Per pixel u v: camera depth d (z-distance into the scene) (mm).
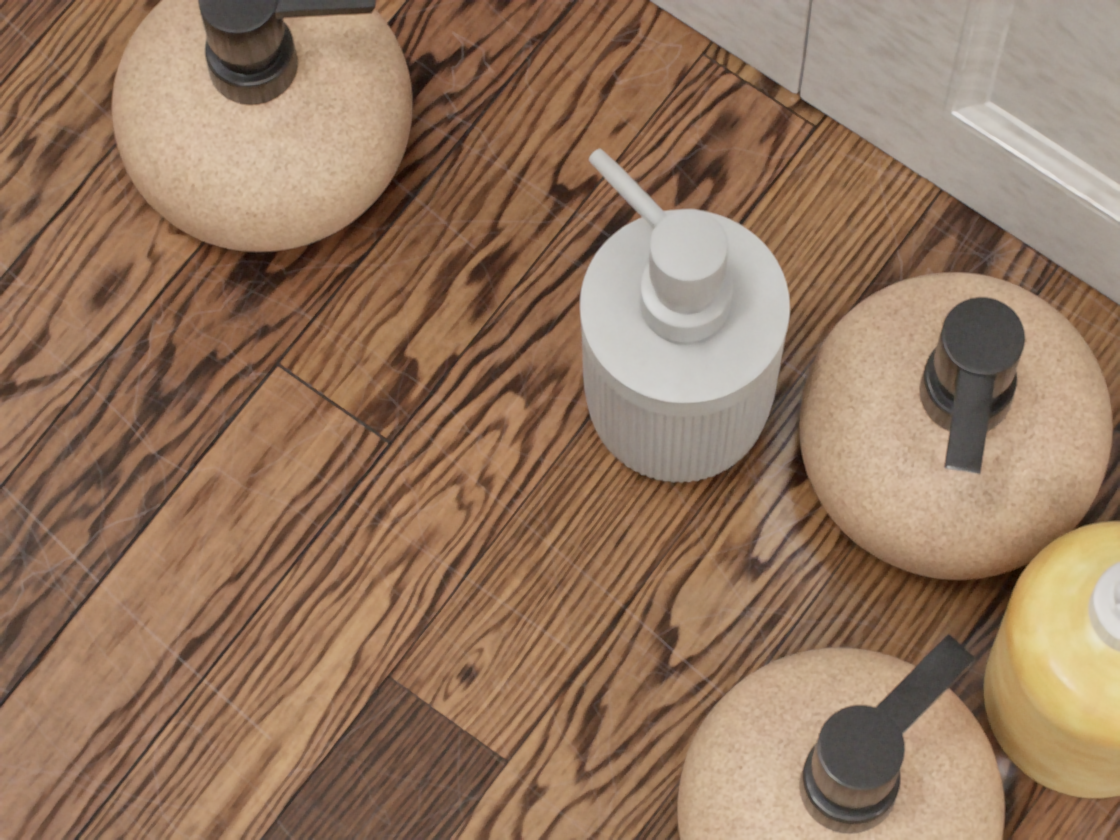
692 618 1205
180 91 1213
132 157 1223
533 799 1181
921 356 1171
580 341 1245
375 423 1234
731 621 1205
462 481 1225
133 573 1213
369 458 1229
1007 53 1153
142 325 1249
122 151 1230
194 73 1214
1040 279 1253
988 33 1142
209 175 1207
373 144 1219
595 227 1262
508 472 1226
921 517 1160
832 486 1176
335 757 1187
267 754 1188
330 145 1210
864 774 1057
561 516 1220
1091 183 1188
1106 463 1184
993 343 1111
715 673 1198
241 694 1196
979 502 1157
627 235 1136
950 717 1133
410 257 1258
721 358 1120
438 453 1229
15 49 1292
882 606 1207
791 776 1116
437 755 1187
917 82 1200
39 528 1219
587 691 1196
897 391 1168
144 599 1209
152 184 1220
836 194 1266
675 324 1104
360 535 1218
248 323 1249
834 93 1255
